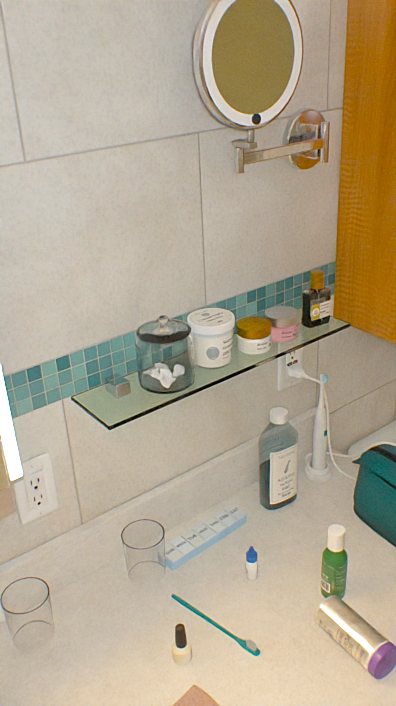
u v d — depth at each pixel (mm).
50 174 950
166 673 1034
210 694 999
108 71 952
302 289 1367
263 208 1225
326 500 1381
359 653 1006
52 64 899
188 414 1282
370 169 1253
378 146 1223
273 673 1026
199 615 1128
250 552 1176
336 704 975
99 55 936
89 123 961
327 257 1381
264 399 1407
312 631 1092
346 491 1404
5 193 919
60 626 1124
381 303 1333
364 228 1308
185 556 1234
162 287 1141
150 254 1103
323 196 1313
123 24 942
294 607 1138
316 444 1410
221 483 1374
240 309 1275
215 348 1124
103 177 1003
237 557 1249
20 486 1087
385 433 1684
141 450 1238
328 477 1434
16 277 970
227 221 1182
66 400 1096
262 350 1188
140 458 1243
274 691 998
